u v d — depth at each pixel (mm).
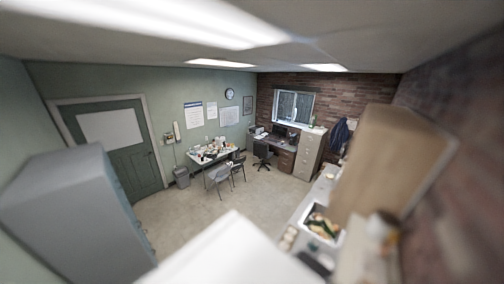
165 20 567
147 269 1311
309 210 1665
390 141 608
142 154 2625
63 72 1619
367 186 723
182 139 3164
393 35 653
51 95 1600
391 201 663
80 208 810
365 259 499
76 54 1215
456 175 429
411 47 821
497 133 348
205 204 2815
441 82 769
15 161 845
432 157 526
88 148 1163
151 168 2836
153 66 2328
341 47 948
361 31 630
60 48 980
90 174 836
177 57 1567
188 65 2453
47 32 656
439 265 362
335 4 431
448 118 586
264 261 561
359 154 711
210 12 505
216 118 3702
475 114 451
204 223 2420
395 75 2307
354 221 729
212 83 3294
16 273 586
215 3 442
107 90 1984
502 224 262
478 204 325
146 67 2259
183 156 3309
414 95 1208
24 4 401
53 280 762
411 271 451
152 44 970
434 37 628
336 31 662
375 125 657
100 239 938
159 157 2866
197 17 546
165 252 1948
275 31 696
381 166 656
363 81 2644
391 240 509
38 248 712
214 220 2484
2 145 789
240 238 651
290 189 3263
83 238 860
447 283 321
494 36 470
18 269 602
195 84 2996
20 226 643
